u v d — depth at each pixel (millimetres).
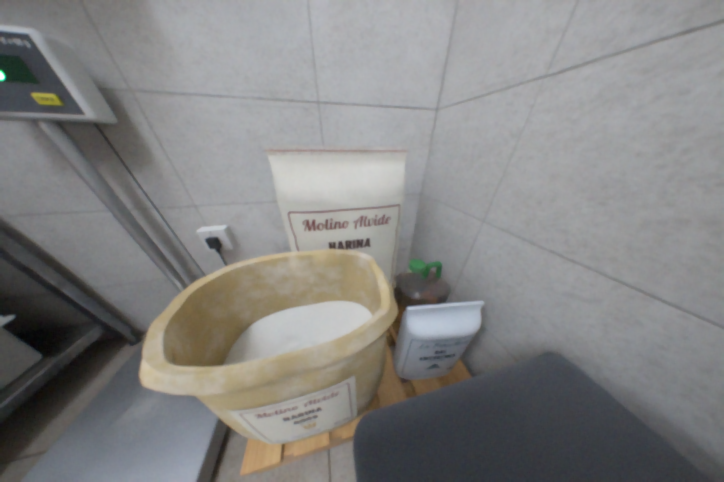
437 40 485
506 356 443
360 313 478
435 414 210
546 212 327
